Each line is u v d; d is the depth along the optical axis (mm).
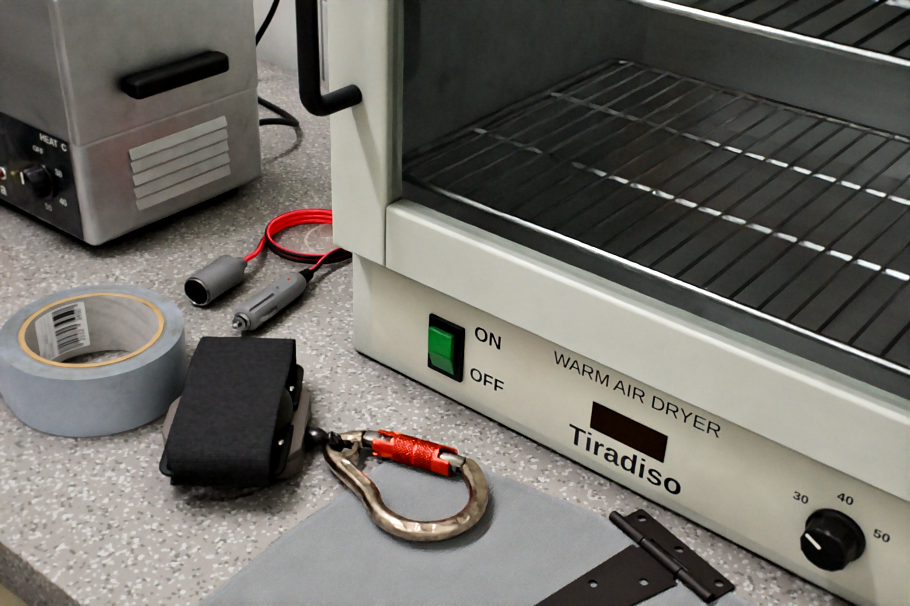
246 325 798
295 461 676
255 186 1008
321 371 773
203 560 620
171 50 867
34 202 903
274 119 1045
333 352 793
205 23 883
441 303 715
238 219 954
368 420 729
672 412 632
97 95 829
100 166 853
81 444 698
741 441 611
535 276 628
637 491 675
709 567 628
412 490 673
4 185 921
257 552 626
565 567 625
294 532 639
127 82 838
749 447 609
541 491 677
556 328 634
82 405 690
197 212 961
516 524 652
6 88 859
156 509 652
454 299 706
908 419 523
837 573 607
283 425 681
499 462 699
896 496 542
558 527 651
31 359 695
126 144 865
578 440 688
